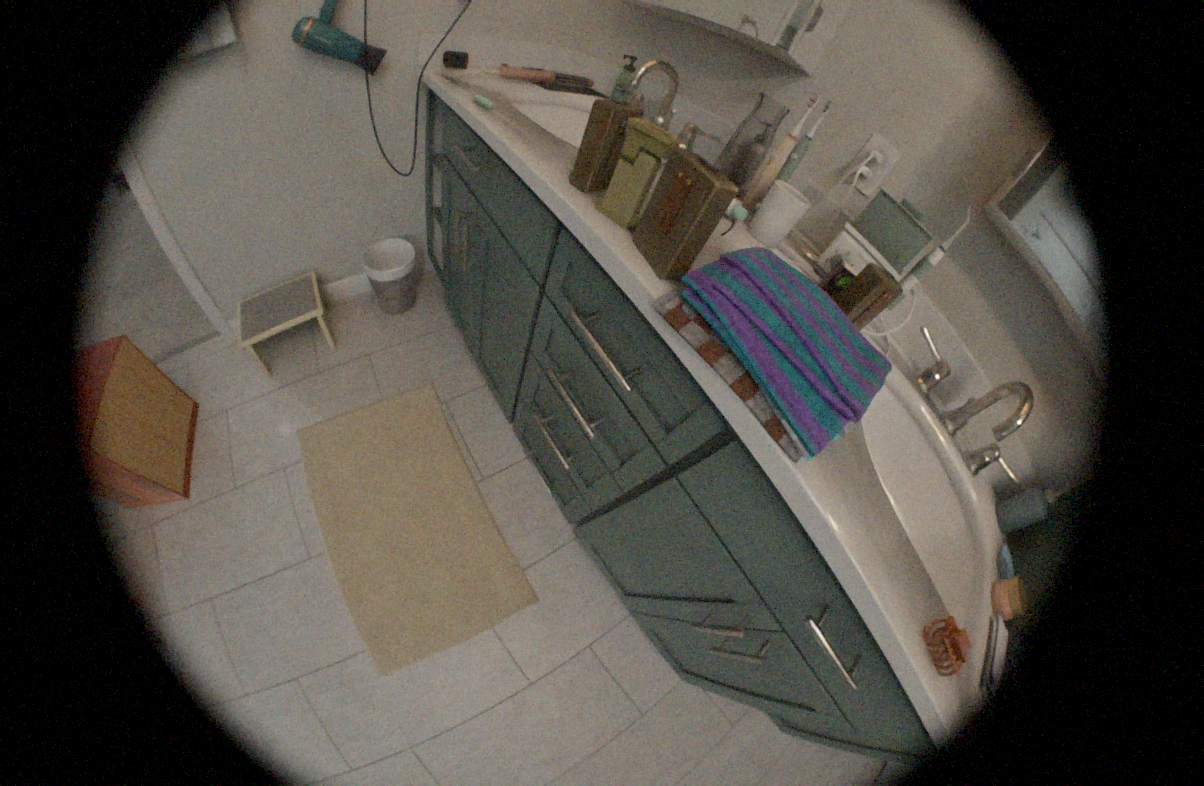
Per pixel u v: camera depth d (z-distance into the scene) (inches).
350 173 32.90
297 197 30.21
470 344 41.92
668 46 25.87
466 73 26.34
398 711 20.84
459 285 38.64
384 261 45.77
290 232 32.83
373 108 28.25
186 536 20.42
